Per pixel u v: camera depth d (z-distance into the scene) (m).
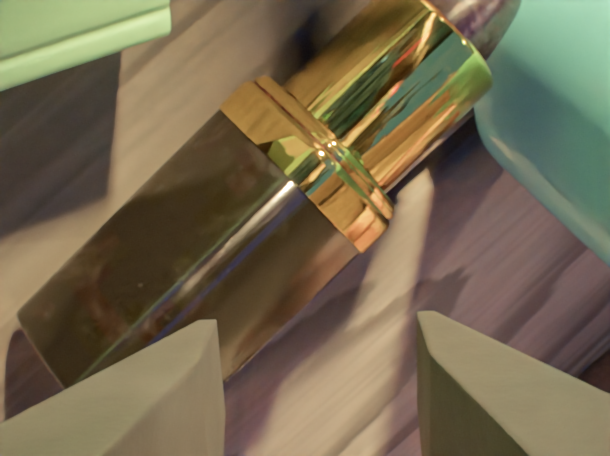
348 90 0.145
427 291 0.204
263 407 0.198
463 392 0.086
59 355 0.145
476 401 0.082
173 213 0.146
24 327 0.149
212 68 0.151
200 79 0.151
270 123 0.145
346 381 0.206
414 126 0.147
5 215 0.146
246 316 0.148
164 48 0.145
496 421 0.077
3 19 0.118
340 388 0.207
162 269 0.144
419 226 0.193
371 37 0.146
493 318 0.221
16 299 0.155
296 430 0.207
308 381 0.200
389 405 0.218
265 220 0.142
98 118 0.145
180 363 0.096
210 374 0.105
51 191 0.148
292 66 0.158
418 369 0.112
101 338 0.143
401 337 0.208
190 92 0.151
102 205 0.154
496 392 0.084
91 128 0.146
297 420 0.205
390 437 0.225
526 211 0.207
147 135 0.151
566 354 0.244
